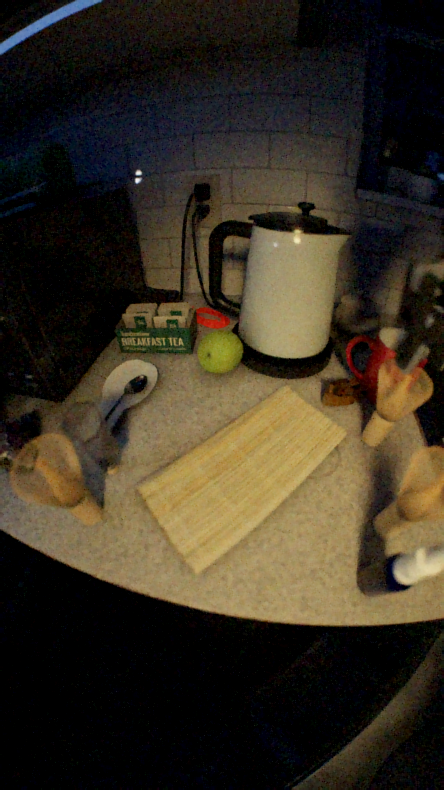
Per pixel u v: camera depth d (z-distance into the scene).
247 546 0.235
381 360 0.312
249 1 0.125
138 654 0.702
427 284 0.139
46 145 0.306
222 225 0.353
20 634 0.695
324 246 0.288
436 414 0.548
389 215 0.410
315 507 0.258
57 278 0.322
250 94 0.314
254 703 0.490
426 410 0.335
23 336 0.284
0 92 0.233
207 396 0.384
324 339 0.385
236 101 0.328
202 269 0.599
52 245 0.297
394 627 0.359
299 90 0.290
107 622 0.786
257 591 0.203
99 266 0.411
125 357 0.463
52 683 0.566
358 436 0.318
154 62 0.282
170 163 0.436
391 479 0.269
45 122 0.373
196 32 0.200
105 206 0.385
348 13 0.154
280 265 0.309
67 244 0.324
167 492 0.272
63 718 0.456
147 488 0.272
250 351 0.417
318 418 0.330
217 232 0.361
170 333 0.433
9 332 0.281
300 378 0.402
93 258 0.390
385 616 0.167
